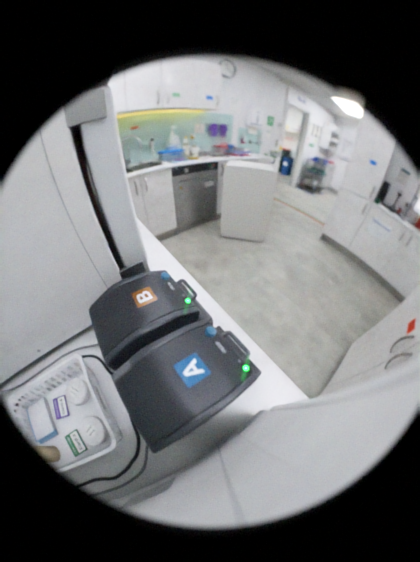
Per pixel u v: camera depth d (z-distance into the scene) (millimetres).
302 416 95
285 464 56
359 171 1247
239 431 185
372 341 751
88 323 295
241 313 1397
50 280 194
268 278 1653
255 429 148
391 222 1225
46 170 110
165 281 273
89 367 271
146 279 261
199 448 202
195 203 1898
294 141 4146
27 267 156
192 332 211
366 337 880
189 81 927
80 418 205
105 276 264
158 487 116
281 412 139
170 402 150
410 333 419
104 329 209
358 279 1710
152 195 1507
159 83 828
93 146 132
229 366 189
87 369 242
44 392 218
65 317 248
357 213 1545
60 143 101
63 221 164
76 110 85
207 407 150
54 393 221
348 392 73
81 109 88
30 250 149
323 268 1792
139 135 1357
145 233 555
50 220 150
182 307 240
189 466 154
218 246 1951
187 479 110
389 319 702
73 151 119
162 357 180
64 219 163
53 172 118
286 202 3011
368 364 615
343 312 1407
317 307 1443
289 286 1596
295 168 3484
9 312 157
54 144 97
